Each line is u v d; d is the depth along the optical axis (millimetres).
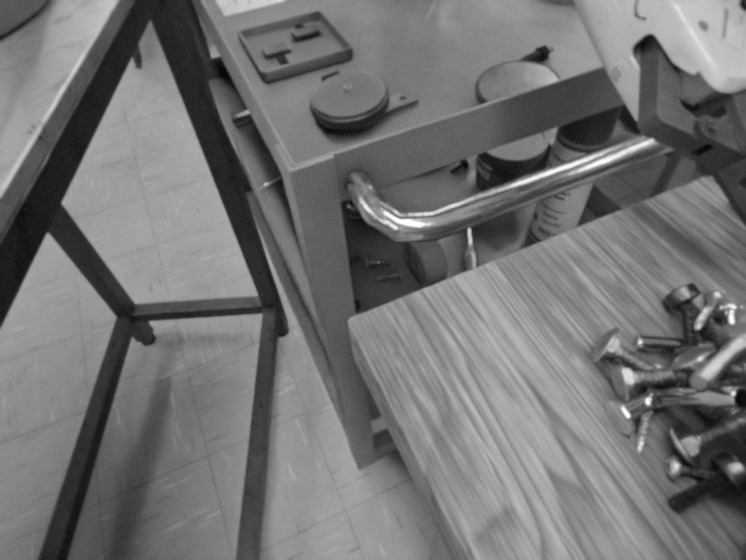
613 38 254
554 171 375
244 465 1078
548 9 583
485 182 809
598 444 236
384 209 359
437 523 248
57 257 1478
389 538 978
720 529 211
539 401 250
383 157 392
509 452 235
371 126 462
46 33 456
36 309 1364
